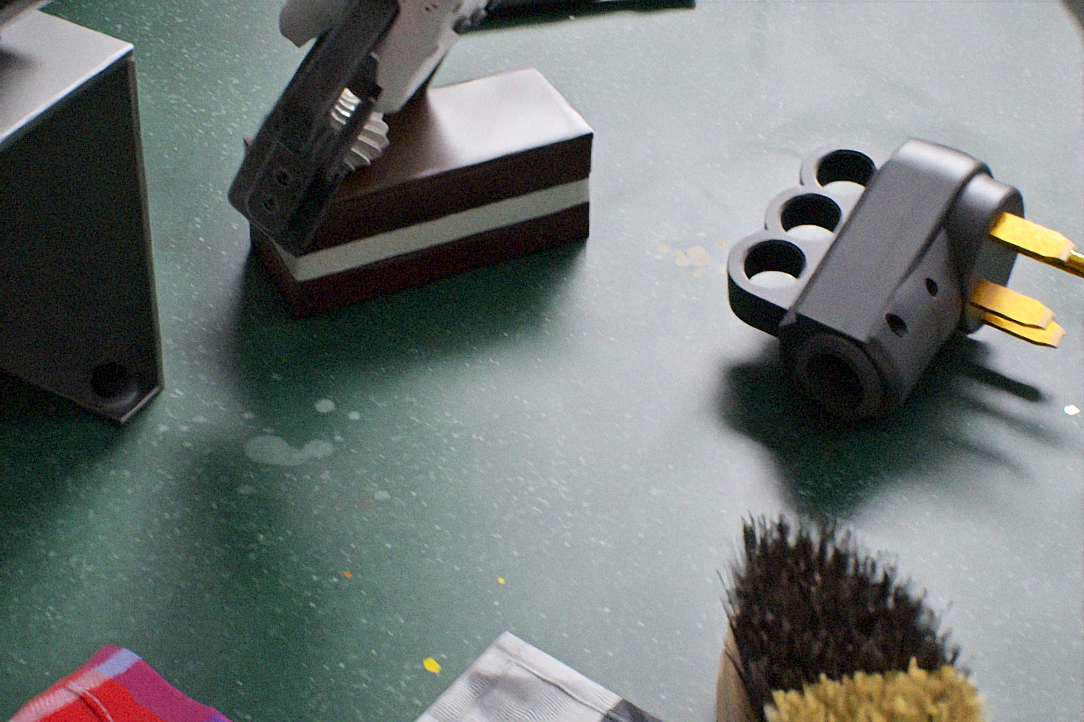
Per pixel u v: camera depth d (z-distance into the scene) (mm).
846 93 884
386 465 694
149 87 877
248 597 645
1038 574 659
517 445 703
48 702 589
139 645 628
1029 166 842
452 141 767
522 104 787
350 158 743
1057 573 660
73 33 659
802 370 710
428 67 685
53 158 695
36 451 696
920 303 703
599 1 941
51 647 627
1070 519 679
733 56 906
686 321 758
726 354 743
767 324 728
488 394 723
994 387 732
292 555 659
